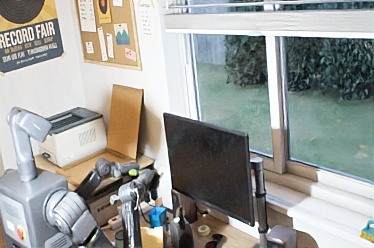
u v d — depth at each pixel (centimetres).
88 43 296.5
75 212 149.9
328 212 178.3
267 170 209.7
